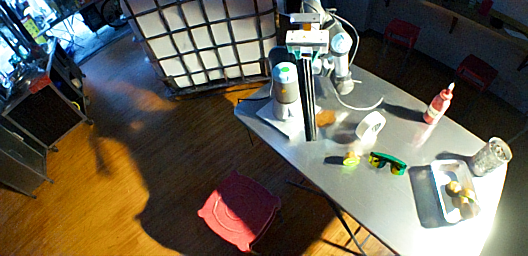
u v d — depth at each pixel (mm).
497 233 1004
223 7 1414
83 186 1617
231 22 1518
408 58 1973
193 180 1559
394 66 2069
